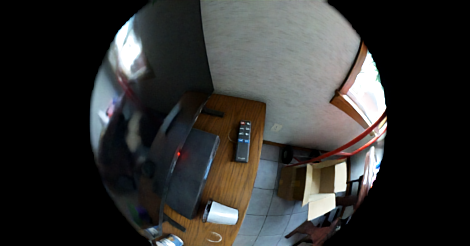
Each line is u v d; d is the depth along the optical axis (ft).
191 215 0.434
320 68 0.637
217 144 0.942
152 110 0.396
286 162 2.236
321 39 0.341
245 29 0.603
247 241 0.930
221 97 1.468
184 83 0.645
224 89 1.481
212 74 1.255
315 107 1.156
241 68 1.071
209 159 0.793
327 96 0.876
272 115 1.716
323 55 0.482
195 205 0.522
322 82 0.765
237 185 0.772
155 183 0.388
